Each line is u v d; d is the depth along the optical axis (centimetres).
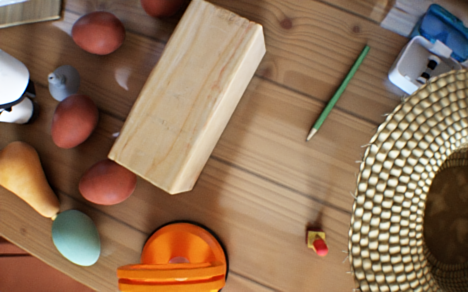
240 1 48.4
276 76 47.4
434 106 36.5
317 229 45.3
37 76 51.4
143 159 39.7
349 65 46.4
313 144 46.5
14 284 91.1
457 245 43.4
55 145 50.5
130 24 50.0
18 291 93.3
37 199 46.6
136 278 38.6
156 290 38.0
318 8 47.2
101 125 49.8
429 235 44.0
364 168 36.6
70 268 49.5
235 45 39.0
